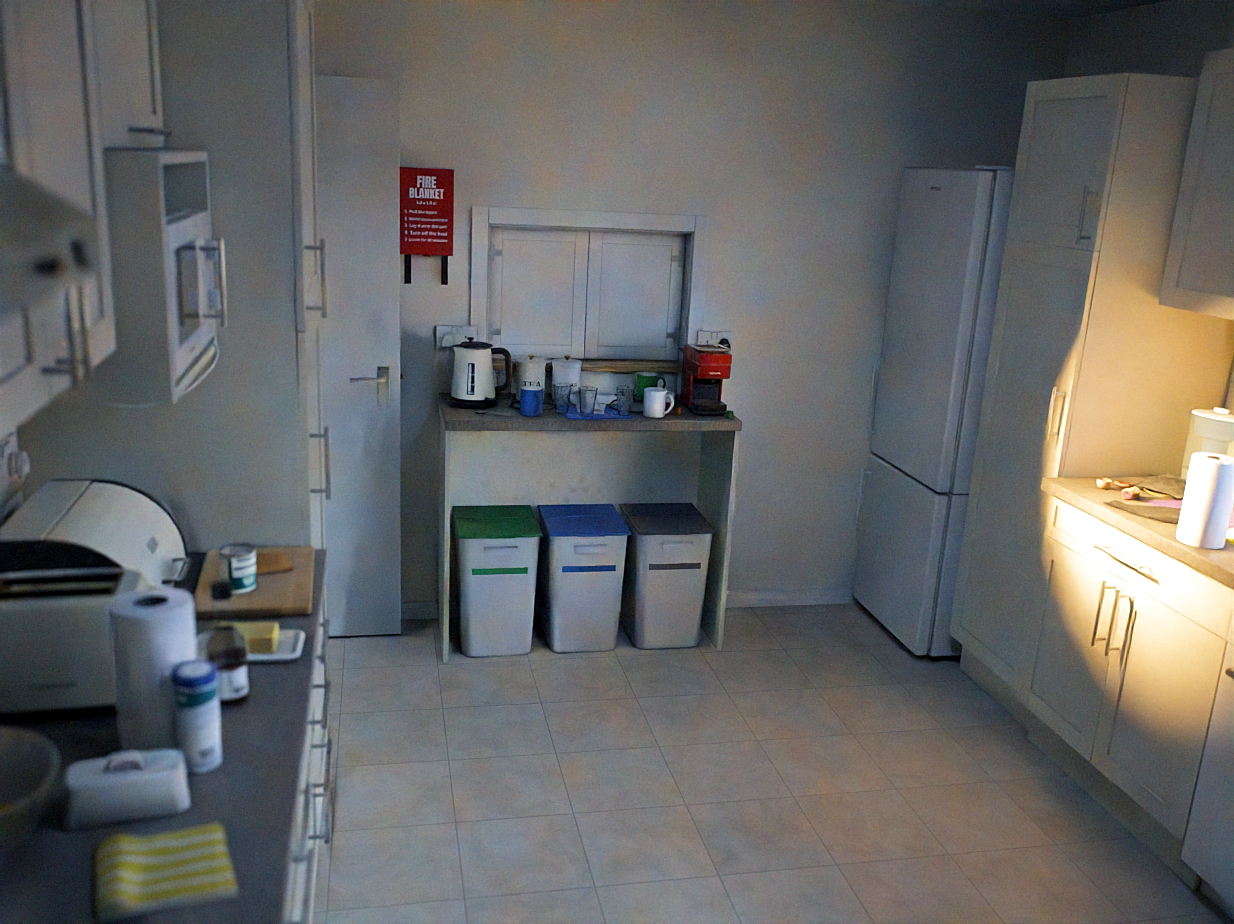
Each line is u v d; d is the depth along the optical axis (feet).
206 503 7.901
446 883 9.198
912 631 13.771
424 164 12.840
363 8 12.251
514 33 12.654
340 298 12.511
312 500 8.784
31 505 6.923
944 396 12.947
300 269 7.601
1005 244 12.244
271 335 7.677
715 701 12.560
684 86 13.220
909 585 13.840
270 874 4.520
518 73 12.783
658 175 13.447
